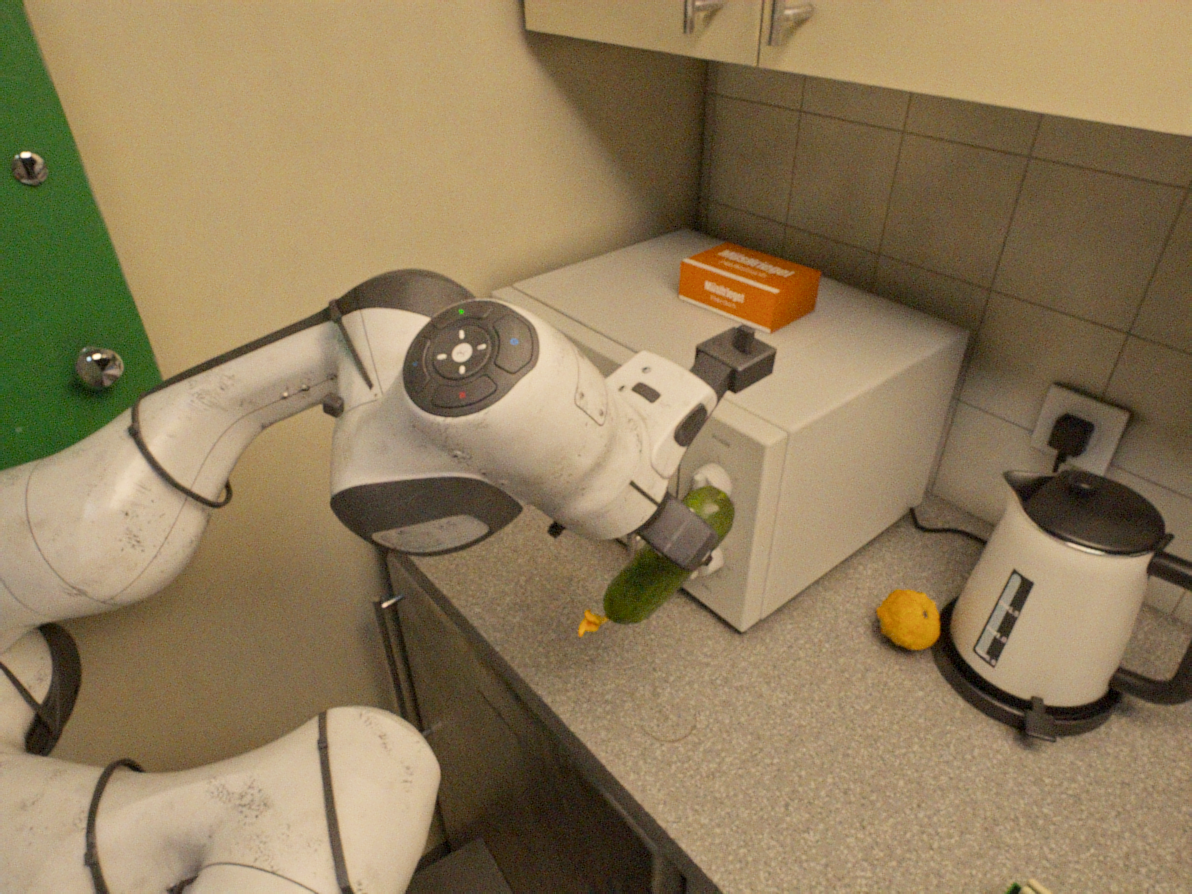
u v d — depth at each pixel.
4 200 0.557
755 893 0.658
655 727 0.791
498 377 0.380
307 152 0.820
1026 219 0.861
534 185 1.019
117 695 0.955
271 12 0.743
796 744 0.773
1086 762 0.753
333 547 1.067
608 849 0.836
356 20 0.794
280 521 0.995
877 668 0.847
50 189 0.572
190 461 0.524
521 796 1.013
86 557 0.483
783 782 0.740
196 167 0.760
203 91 0.736
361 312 0.487
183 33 0.707
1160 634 0.880
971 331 0.958
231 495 0.566
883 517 0.986
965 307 0.953
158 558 0.513
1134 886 0.658
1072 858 0.678
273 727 1.140
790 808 0.719
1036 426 0.926
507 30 0.902
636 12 0.754
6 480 0.504
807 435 0.764
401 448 0.416
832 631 0.891
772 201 1.116
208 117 0.748
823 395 0.791
